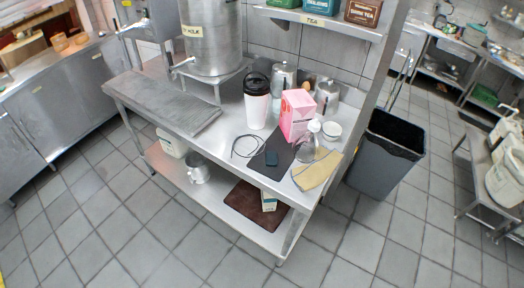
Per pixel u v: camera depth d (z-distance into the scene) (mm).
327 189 1406
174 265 1231
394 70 3160
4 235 1203
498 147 1301
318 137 778
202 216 1477
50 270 1097
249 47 1085
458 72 2462
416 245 1260
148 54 1687
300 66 986
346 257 1256
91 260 1196
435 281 1066
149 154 1555
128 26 934
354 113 881
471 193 1510
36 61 1438
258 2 890
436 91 2774
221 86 1021
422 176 1676
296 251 1303
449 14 2200
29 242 1207
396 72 3112
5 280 968
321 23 606
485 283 975
